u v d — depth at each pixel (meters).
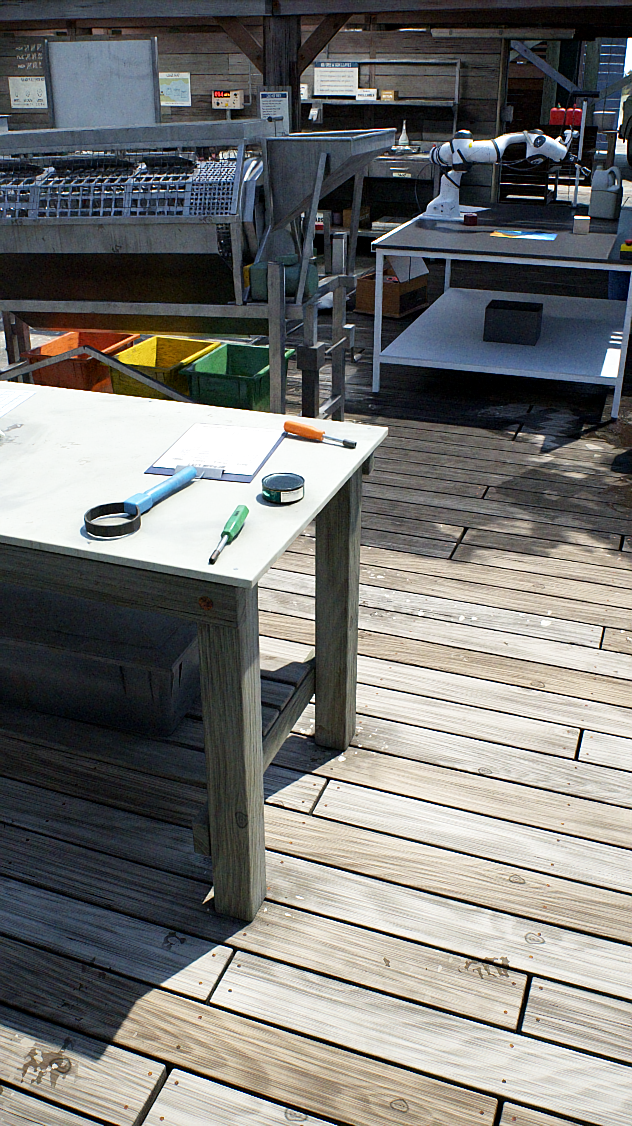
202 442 2.193
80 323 4.979
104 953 2.002
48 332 6.534
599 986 1.927
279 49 6.853
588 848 2.272
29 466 2.080
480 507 3.995
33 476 2.030
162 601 1.727
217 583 1.670
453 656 3.005
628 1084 1.736
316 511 1.895
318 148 3.725
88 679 2.194
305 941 2.032
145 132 3.948
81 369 4.998
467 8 6.299
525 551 3.641
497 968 1.969
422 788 2.463
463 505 4.012
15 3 7.333
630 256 4.635
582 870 2.209
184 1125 1.671
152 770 2.123
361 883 2.178
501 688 2.853
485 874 2.201
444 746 2.613
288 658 2.995
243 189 3.938
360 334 6.471
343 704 2.525
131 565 1.708
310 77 9.040
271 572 3.492
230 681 1.803
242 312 3.984
